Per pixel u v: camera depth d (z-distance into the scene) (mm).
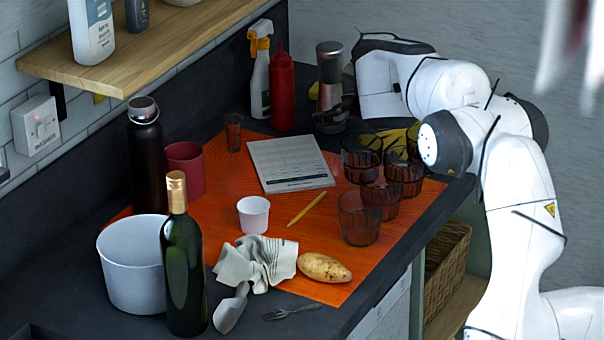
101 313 2328
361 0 3007
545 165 2019
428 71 2199
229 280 2396
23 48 2325
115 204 2640
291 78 2825
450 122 2062
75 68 2275
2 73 2291
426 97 2186
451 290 3082
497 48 2881
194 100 2852
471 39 2905
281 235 2528
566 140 2899
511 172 1993
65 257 2482
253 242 2415
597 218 2952
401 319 2678
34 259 2478
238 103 3001
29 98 2373
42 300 2365
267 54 2881
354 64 2471
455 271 3075
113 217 2598
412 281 2676
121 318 2314
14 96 2335
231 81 2972
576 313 1977
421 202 2619
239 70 2992
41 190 2451
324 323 2288
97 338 2267
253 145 2815
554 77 662
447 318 3040
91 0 2225
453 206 2638
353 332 2455
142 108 2474
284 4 3103
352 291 2366
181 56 2339
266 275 2387
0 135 2327
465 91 2133
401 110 2447
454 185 2672
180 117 2819
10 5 2266
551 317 1969
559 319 1970
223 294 2368
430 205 2609
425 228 2539
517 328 1955
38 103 2355
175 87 2772
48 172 2457
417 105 2225
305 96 3023
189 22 2430
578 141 2885
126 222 2384
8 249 2407
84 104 2524
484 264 3153
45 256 2486
